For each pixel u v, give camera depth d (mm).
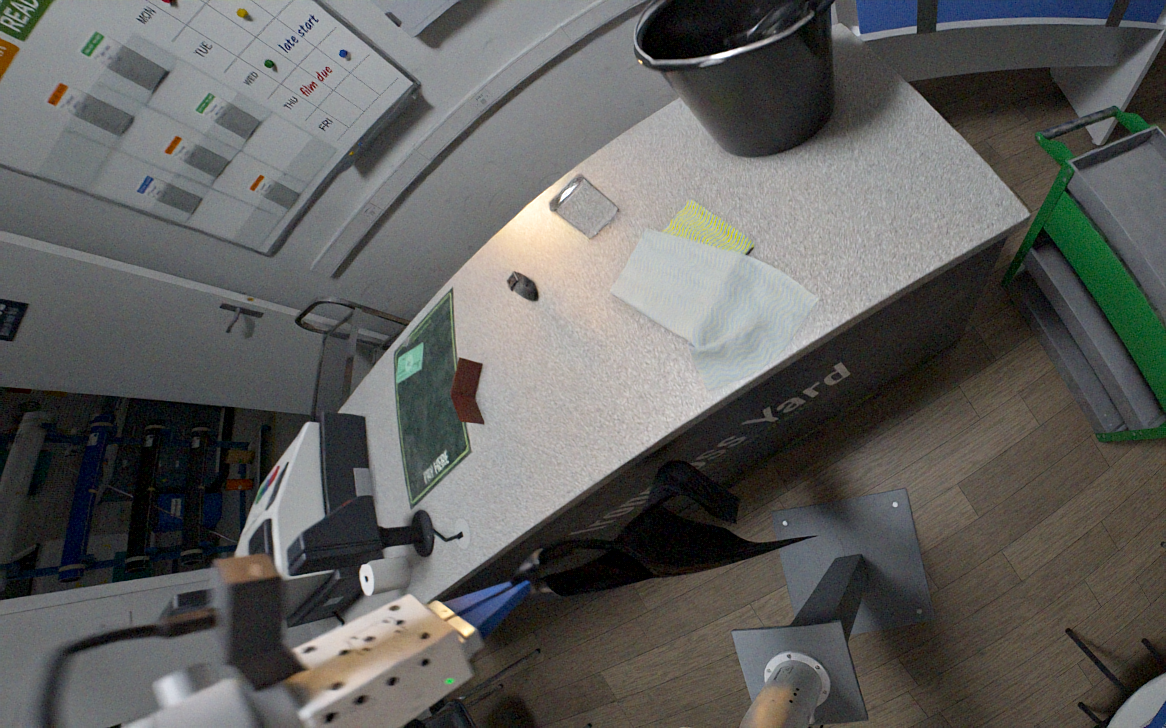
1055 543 1288
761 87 452
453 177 1064
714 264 551
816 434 1313
